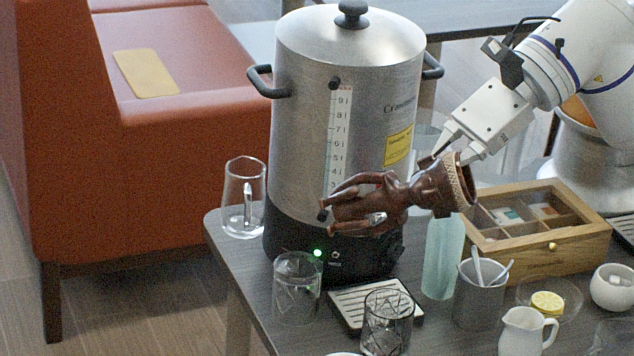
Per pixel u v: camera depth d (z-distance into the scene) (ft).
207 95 9.276
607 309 6.458
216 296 10.396
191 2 12.525
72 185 8.946
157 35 11.651
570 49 4.959
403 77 5.911
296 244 6.375
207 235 6.926
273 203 6.445
